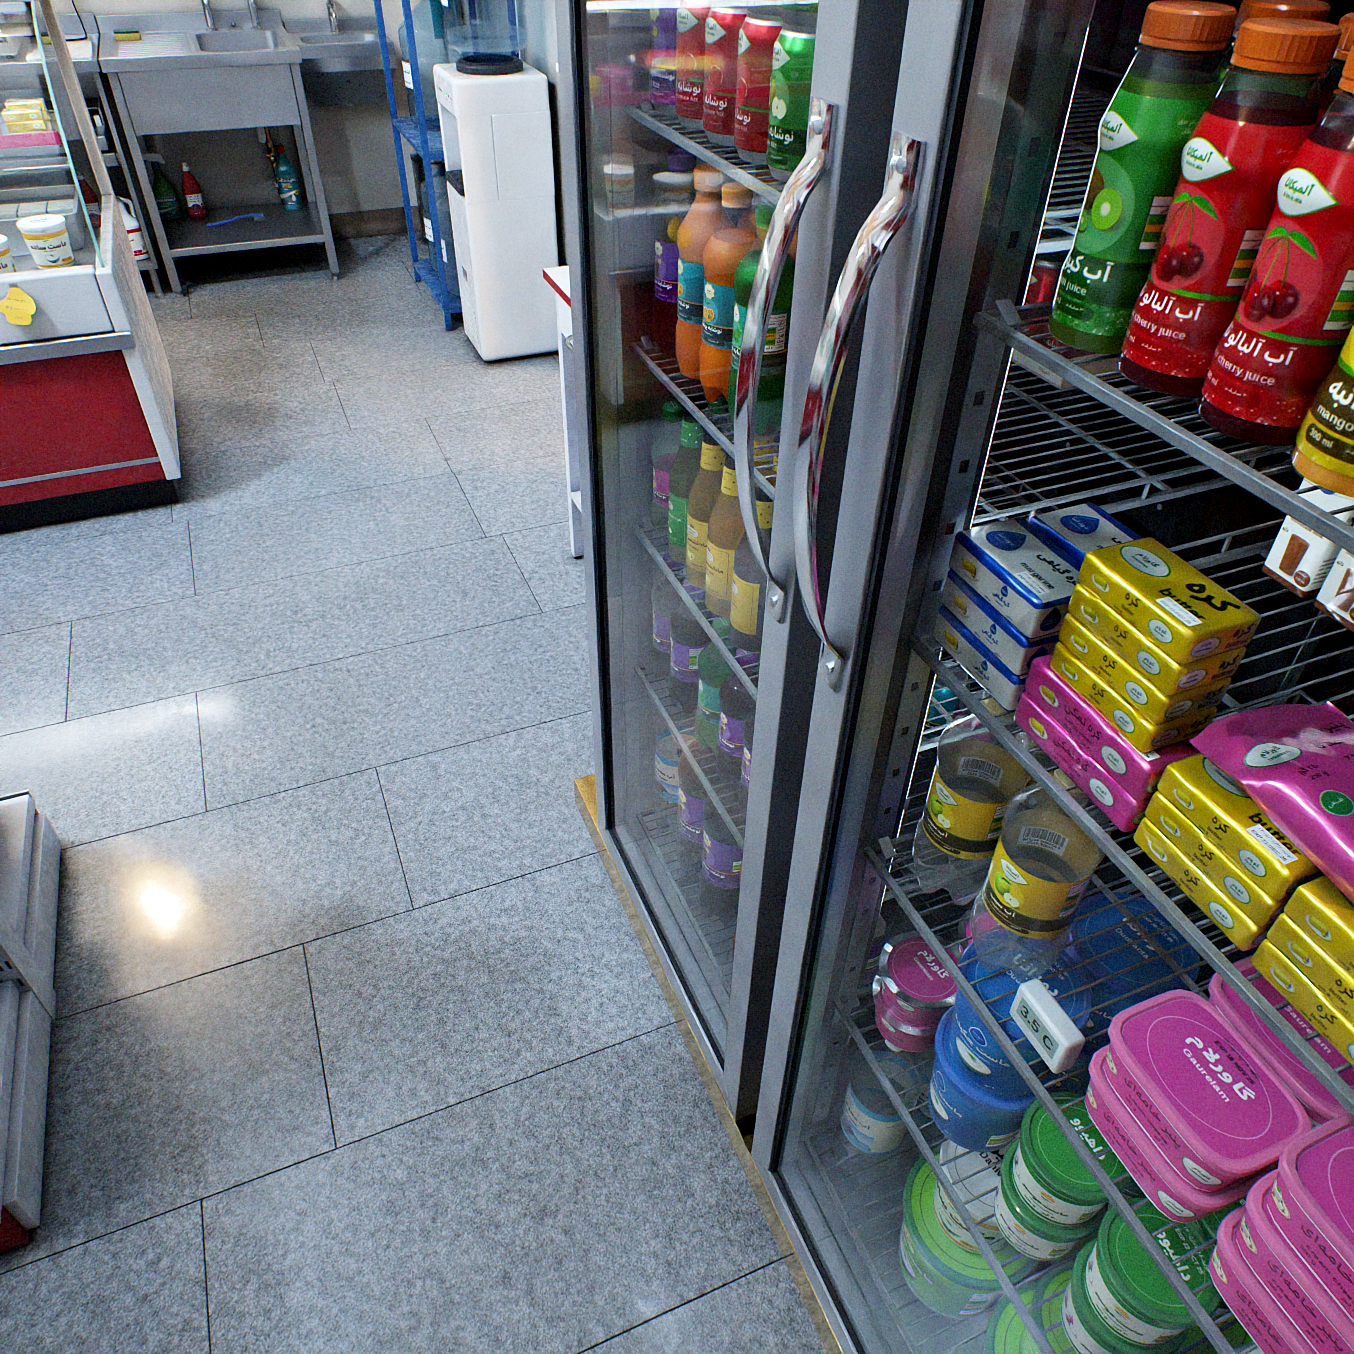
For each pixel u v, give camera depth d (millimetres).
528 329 3856
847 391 743
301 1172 1571
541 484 3201
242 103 4013
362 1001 1799
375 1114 1643
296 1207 1531
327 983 1825
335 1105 1654
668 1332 1414
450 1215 1527
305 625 2625
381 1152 1596
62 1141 1601
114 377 2767
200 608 2673
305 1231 1506
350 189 4884
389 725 2344
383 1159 1588
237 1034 1746
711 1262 1483
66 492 2898
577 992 1820
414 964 1859
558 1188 1559
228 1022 1763
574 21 1008
